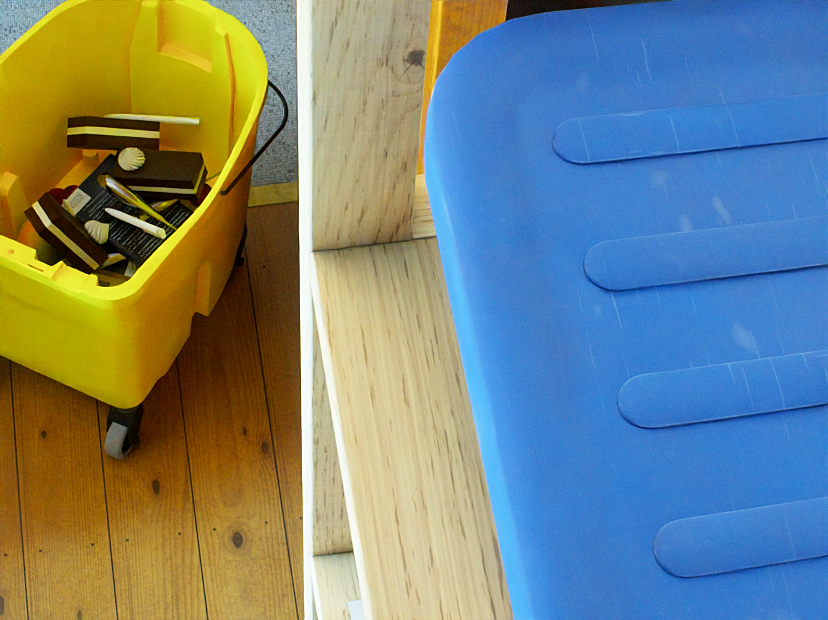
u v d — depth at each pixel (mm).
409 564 682
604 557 509
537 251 561
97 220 2435
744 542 509
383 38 636
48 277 2091
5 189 2378
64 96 2448
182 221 2445
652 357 542
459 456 706
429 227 760
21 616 2331
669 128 583
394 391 720
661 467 524
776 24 605
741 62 601
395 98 669
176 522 2407
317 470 944
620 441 528
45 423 2476
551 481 516
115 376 2299
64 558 2375
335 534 1023
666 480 522
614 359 542
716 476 523
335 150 692
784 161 581
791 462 526
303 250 785
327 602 1031
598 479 521
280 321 2569
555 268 558
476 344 539
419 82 662
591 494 519
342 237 748
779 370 539
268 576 2371
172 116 2498
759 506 518
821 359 541
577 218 567
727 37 602
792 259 559
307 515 1021
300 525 2410
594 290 554
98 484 2432
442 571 681
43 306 2193
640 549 510
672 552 508
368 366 725
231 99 2427
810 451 528
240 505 2422
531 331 541
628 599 503
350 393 719
